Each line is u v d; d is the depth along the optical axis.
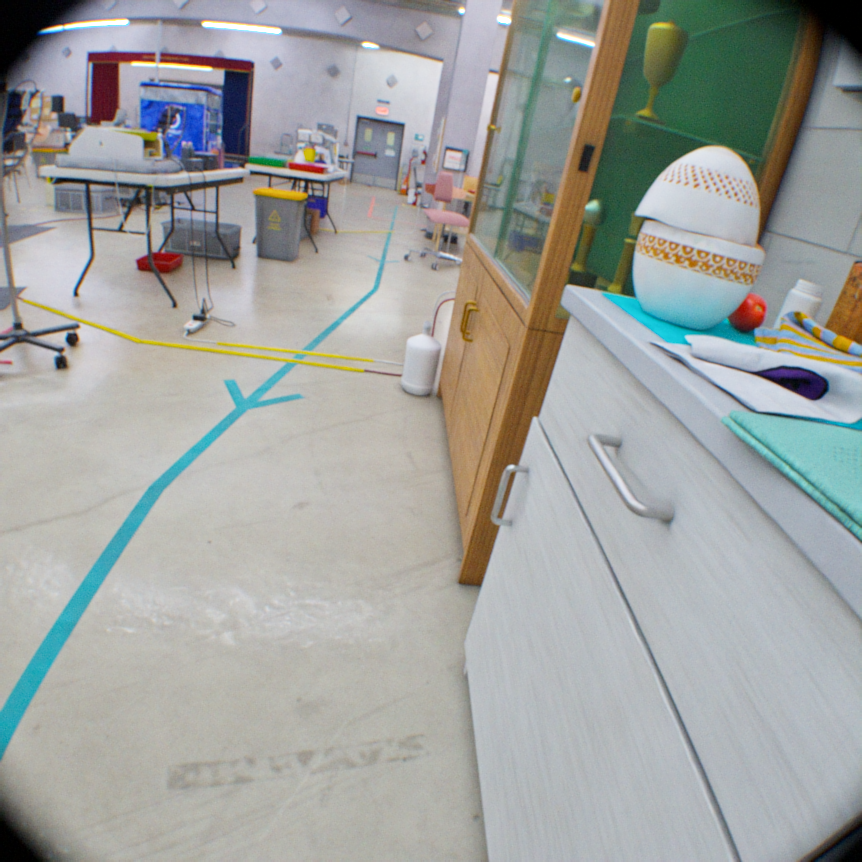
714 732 0.317
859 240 0.695
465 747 0.962
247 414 1.934
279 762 0.869
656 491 0.436
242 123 13.596
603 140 0.829
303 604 1.199
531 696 0.652
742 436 0.312
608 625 0.482
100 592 1.102
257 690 0.985
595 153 0.840
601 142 0.831
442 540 1.496
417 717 1.001
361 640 1.141
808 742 0.242
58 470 1.435
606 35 0.743
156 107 8.342
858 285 0.602
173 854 0.697
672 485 0.413
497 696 0.794
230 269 3.811
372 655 1.111
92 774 0.768
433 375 2.349
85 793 0.737
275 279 3.761
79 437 1.599
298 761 0.878
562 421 0.678
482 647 0.923
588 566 0.543
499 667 0.805
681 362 0.451
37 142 7.233
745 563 0.318
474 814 0.850
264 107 14.979
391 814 0.827
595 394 0.585
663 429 0.437
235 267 3.844
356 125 15.445
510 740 0.704
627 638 0.445
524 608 0.726
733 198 0.498
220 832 0.745
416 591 1.302
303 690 1.006
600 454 0.474
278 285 3.627
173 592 1.151
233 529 1.375
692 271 0.530
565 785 0.514
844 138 0.717
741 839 0.270
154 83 8.195
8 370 1.890
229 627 1.101
